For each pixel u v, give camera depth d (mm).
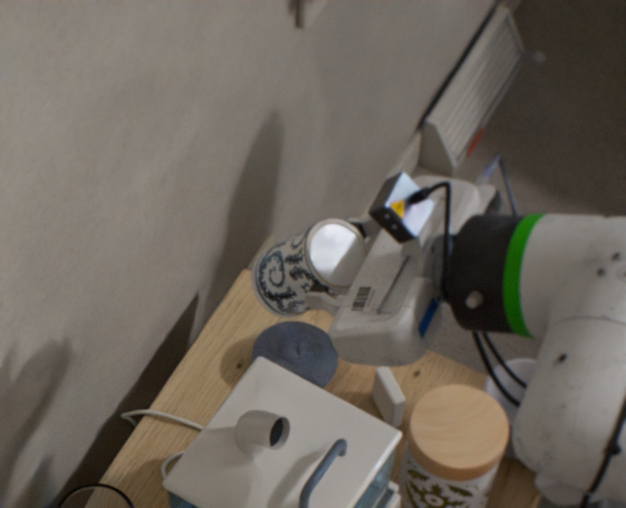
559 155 2763
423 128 2702
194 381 1878
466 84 2726
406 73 2474
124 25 1464
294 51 1937
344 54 2131
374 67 2293
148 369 1968
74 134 1470
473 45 2749
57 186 1487
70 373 1731
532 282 1281
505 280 1295
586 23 2918
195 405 1861
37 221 1481
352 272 1438
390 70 2380
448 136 2703
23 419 1666
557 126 2796
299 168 2175
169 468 1819
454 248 1326
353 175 2455
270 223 2166
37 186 1447
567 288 1261
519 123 2804
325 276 1424
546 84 2847
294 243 1443
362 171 2495
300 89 2025
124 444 2013
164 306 1917
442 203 1418
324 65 2072
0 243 1430
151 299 1864
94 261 1651
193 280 1974
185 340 2052
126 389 1925
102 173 1569
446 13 2535
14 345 1559
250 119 1900
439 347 2572
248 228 2085
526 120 2807
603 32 2904
